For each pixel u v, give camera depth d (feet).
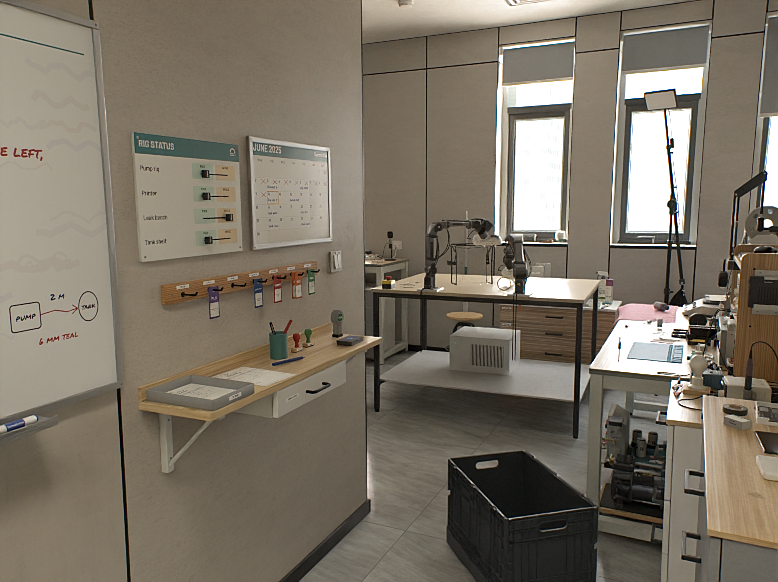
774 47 15.875
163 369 5.951
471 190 19.220
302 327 8.046
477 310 19.624
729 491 4.350
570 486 8.104
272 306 7.442
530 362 16.164
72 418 5.109
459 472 8.566
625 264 17.667
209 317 6.477
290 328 7.804
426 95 19.440
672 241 16.248
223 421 6.766
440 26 18.188
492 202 18.998
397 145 20.035
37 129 4.661
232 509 6.989
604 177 17.607
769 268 8.109
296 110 7.674
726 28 16.012
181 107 5.983
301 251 7.932
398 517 9.868
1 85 4.416
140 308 5.663
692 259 16.962
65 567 5.142
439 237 19.839
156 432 5.919
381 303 18.742
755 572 3.796
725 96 16.195
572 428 13.656
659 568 8.528
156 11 5.664
